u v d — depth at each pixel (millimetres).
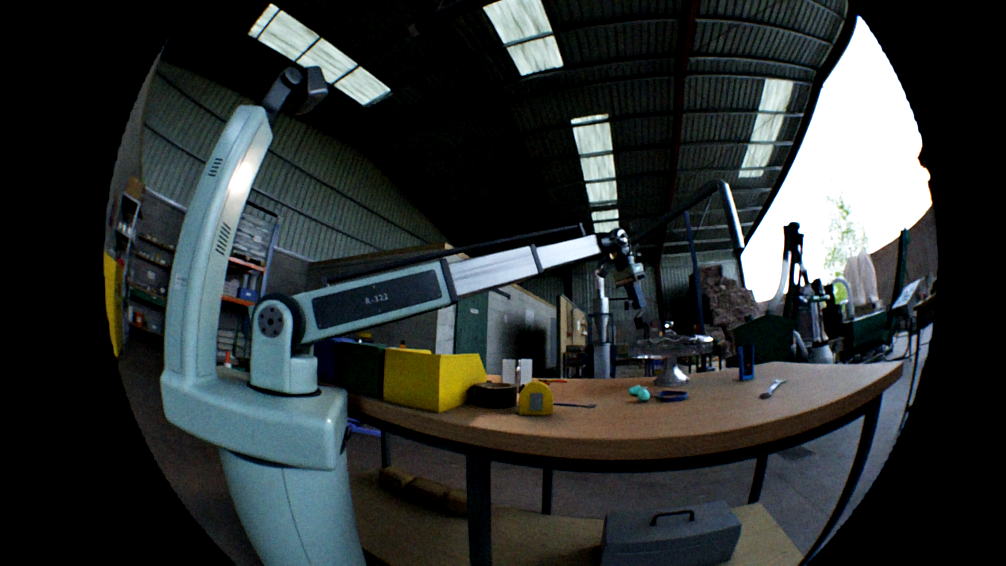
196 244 240
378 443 1931
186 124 2489
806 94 4467
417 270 532
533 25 4549
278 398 317
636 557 452
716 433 310
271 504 189
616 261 825
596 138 7961
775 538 305
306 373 394
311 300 425
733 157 7552
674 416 435
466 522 797
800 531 308
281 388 327
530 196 10830
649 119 7019
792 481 739
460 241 14016
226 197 295
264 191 4896
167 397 138
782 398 361
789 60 3793
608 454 358
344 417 434
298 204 5987
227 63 2972
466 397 623
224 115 3501
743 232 11141
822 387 319
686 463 349
